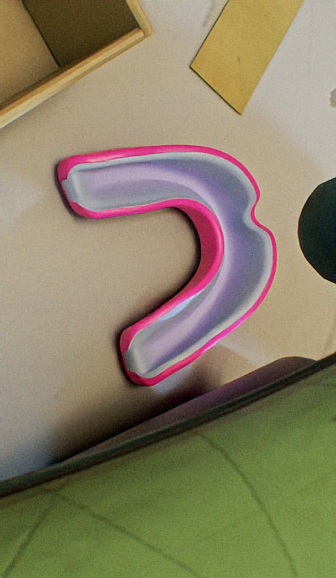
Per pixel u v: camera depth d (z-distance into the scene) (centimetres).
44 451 24.6
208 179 26.7
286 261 29.6
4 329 24.2
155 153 25.1
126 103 26.6
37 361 24.7
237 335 28.4
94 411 25.5
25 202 24.7
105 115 26.2
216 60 28.3
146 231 26.7
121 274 26.2
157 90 27.2
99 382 25.7
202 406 22.0
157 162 25.7
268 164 29.4
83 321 25.5
